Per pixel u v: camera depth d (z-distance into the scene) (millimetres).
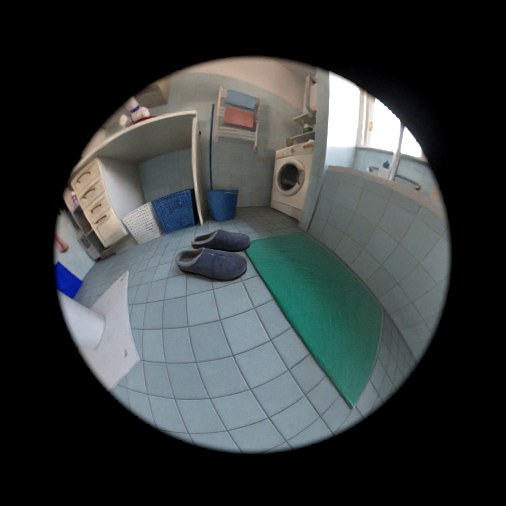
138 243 395
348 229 326
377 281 176
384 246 137
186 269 267
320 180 356
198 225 624
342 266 347
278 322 190
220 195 516
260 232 554
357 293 215
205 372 74
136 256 305
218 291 251
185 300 209
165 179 472
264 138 529
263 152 683
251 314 207
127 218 247
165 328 126
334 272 317
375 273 192
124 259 257
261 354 127
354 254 317
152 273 250
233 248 380
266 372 90
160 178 429
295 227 682
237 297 243
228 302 229
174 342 108
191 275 282
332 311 188
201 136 323
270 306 226
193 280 268
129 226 269
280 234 540
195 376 58
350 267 350
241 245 381
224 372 84
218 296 239
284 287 268
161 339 97
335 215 380
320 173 328
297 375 72
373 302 152
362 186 156
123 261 241
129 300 121
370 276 221
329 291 247
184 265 250
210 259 257
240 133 396
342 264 359
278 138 544
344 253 382
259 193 1098
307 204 531
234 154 619
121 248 289
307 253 414
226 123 284
